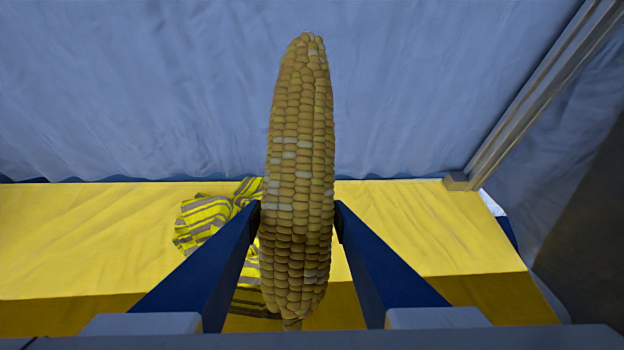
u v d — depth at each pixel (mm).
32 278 435
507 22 395
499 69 461
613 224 375
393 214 571
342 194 600
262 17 369
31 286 427
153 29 374
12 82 407
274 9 368
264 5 360
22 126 480
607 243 387
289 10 369
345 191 607
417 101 487
